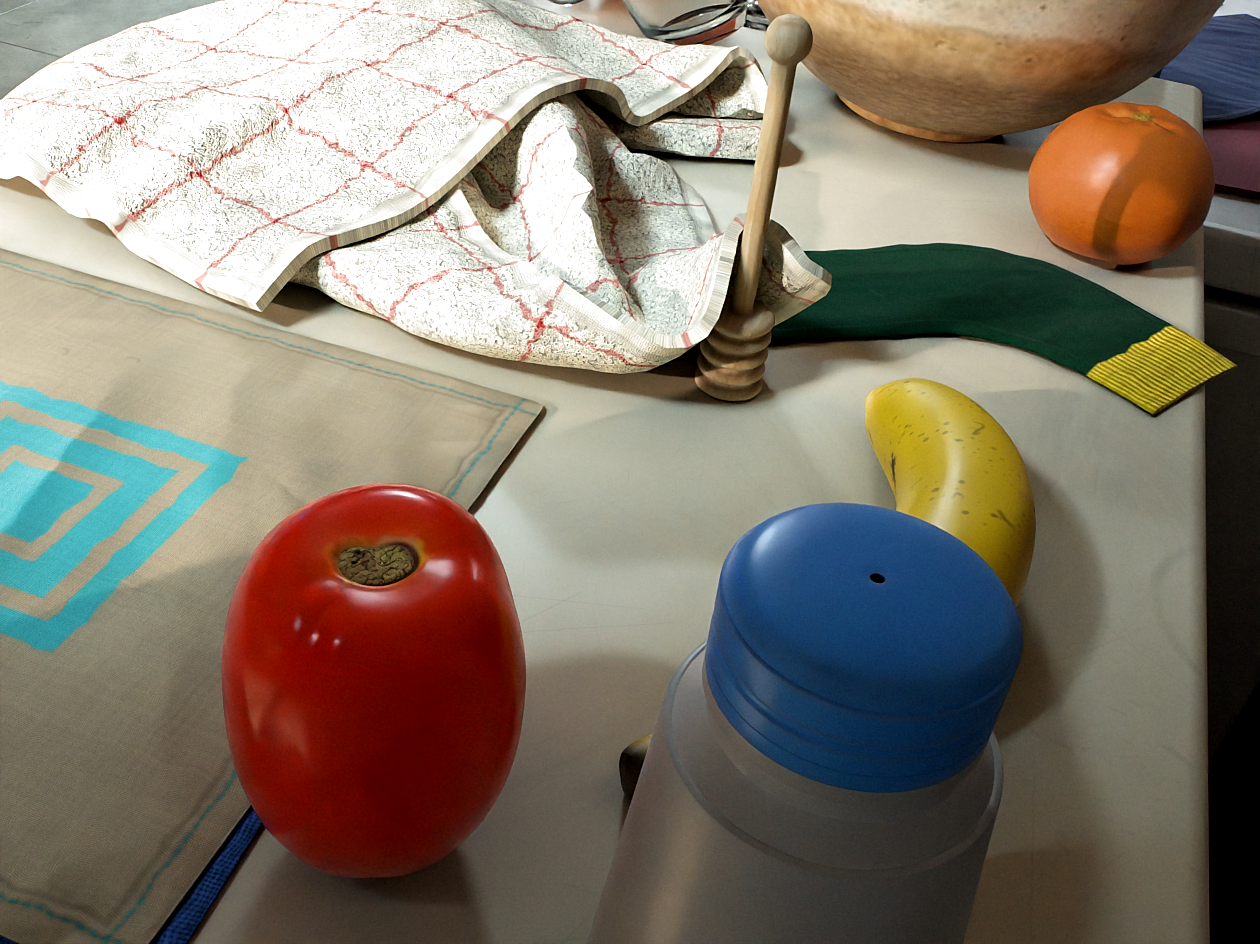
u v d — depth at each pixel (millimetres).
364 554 221
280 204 422
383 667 206
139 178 418
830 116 574
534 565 322
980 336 430
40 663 278
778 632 155
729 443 371
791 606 158
